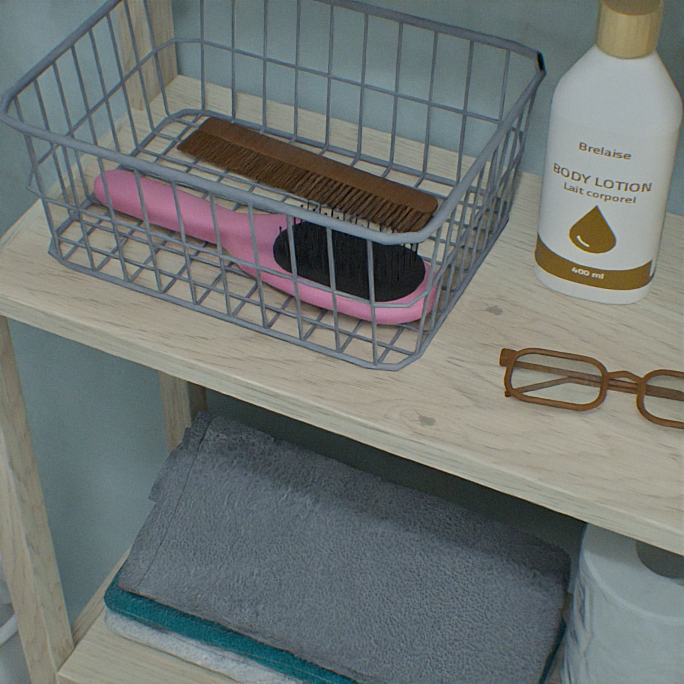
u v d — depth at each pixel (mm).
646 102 816
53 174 1265
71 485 1555
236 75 1107
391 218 955
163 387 1281
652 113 818
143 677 1200
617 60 808
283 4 1047
